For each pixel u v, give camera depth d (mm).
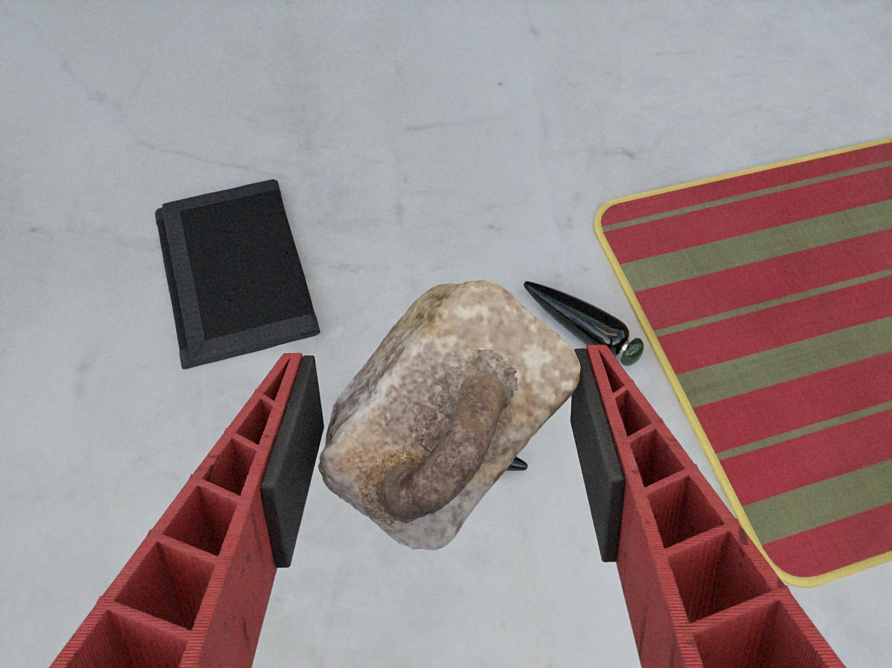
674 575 83
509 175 545
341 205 528
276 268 489
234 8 629
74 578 399
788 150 565
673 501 93
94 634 76
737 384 463
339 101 578
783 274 505
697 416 452
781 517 422
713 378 465
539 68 602
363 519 419
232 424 106
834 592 405
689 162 556
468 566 408
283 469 99
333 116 570
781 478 434
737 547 83
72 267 497
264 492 95
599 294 497
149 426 443
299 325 469
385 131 564
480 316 108
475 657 385
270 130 561
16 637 384
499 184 541
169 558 87
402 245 512
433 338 109
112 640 79
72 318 478
